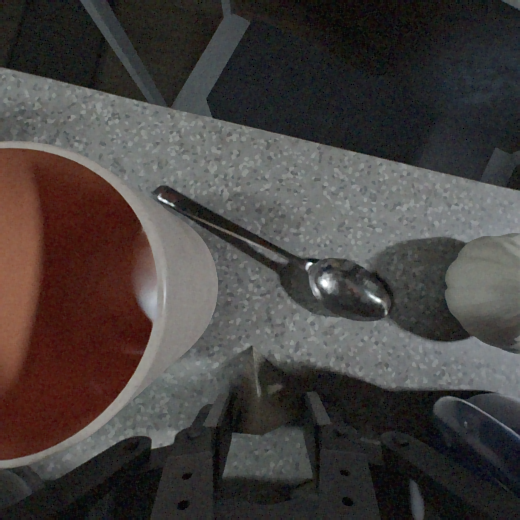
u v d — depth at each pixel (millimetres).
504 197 155
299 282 148
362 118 783
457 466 75
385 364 145
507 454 74
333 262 142
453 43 1166
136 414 140
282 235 150
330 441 88
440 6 1181
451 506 66
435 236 152
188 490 60
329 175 154
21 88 154
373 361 145
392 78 1144
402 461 80
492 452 76
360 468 67
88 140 152
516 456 72
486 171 883
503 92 1151
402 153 776
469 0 1187
